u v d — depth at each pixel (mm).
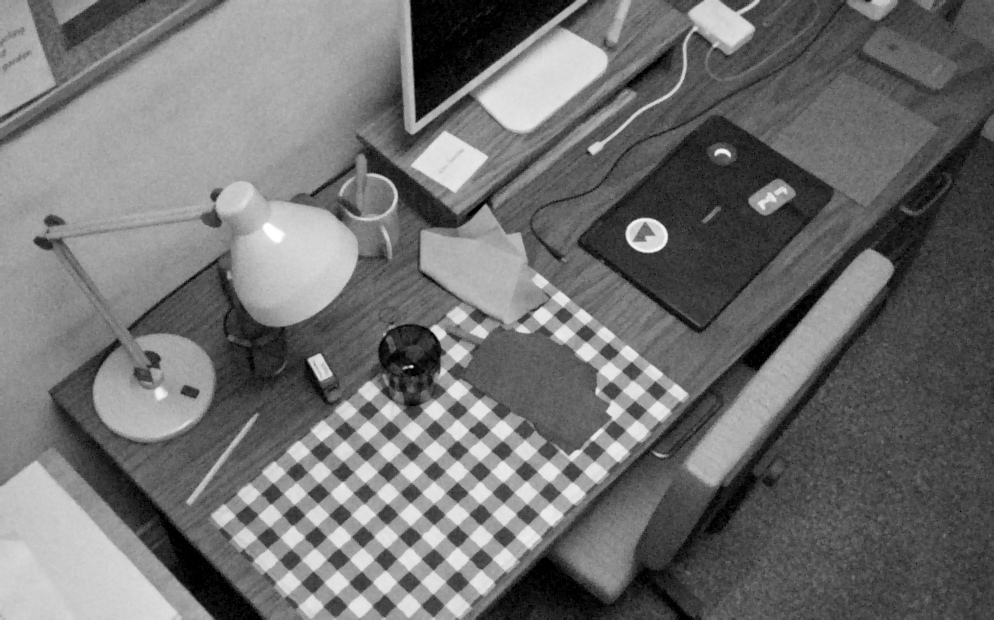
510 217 1880
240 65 1646
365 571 1593
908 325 2662
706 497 1508
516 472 1666
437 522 1629
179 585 1706
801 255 1853
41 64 1372
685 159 1916
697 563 2385
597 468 1671
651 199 1876
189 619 1683
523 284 1814
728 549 2400
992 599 2360
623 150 1949
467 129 1837
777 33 2078
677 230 1848
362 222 1762
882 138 1964
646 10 1964
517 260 1822
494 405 1717
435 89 1688
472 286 1801
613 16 1956
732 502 1858
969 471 2492
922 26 2091
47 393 1778
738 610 2340
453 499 1645
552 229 1870
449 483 1657
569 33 1919
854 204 1902
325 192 1898
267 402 1715
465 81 1733
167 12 1468
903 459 2503
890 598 2357
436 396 1722
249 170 1803
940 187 2214
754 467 1765
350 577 1589
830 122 1979
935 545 2412
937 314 2677
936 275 2728
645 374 1745
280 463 1668
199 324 1777
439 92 1700
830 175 1926
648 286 1797
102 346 1805
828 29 2085
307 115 1825
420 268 1814
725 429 1507
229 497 1643
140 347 1734
